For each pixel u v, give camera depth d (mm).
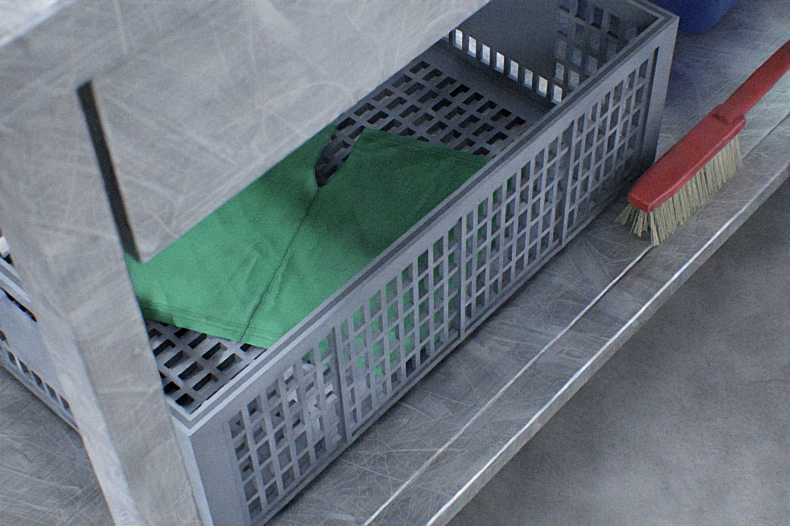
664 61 1252
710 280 1538
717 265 1552
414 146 1390
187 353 1230
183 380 1224
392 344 1138
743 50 1489
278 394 1032
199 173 635
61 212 573
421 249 1073
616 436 1407
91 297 619
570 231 1306
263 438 1045
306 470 1134
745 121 1338
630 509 1352
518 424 1184
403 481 1150
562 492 1367
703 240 1315
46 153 547
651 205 1270
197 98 605
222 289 1275
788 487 1364
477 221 1135
